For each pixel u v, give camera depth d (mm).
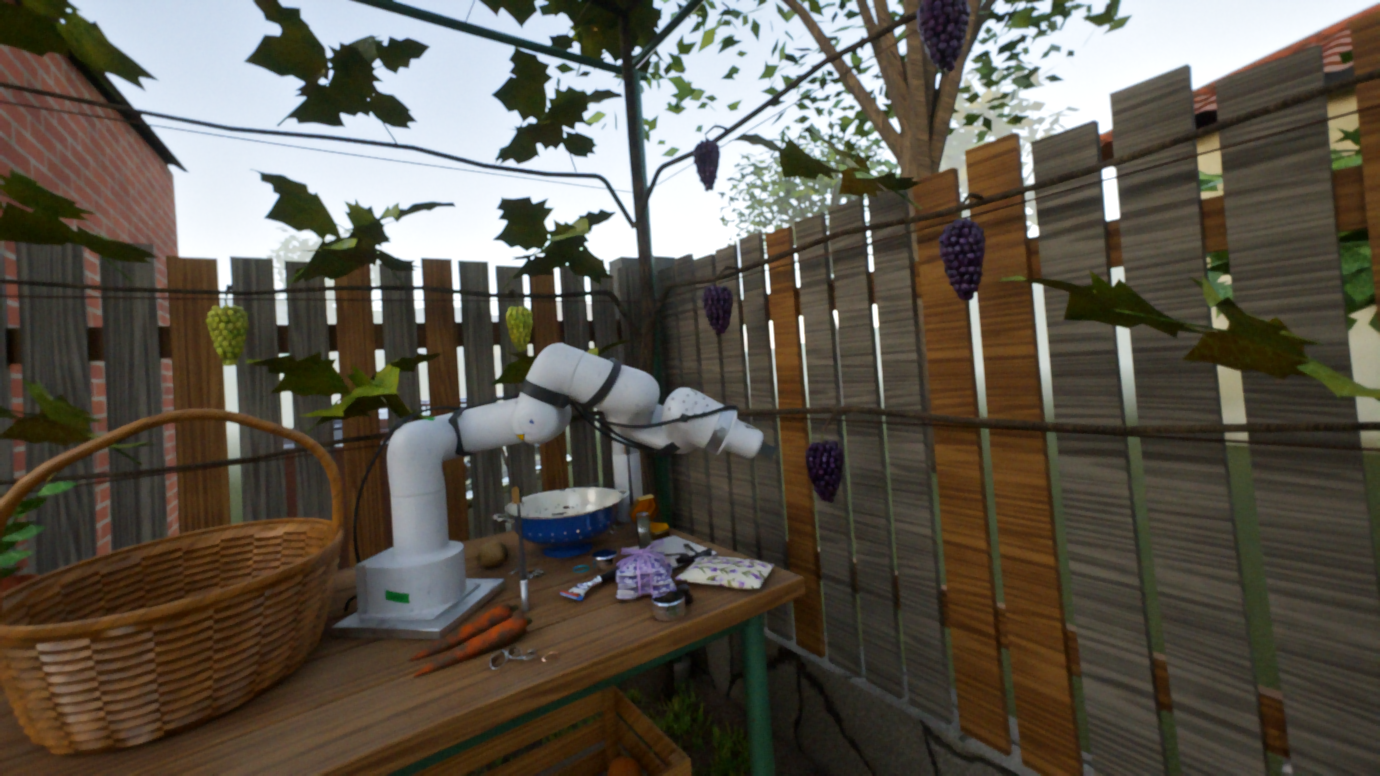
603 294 1845
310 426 1383
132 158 3134
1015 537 1041
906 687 1342
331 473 819
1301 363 659
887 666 1290
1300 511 751
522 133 1708
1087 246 924
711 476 1824
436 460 854
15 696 573
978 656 1112
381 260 1448
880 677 1308
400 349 1627
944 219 1124
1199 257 815
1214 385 809
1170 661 869
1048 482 997
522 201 1472
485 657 702
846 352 1345
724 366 1740
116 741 576
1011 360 1031
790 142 1165
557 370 837
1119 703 925
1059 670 994
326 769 523
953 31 914
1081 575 956
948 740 1173
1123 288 717
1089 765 1076
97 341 1295
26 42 1132
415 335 1653
